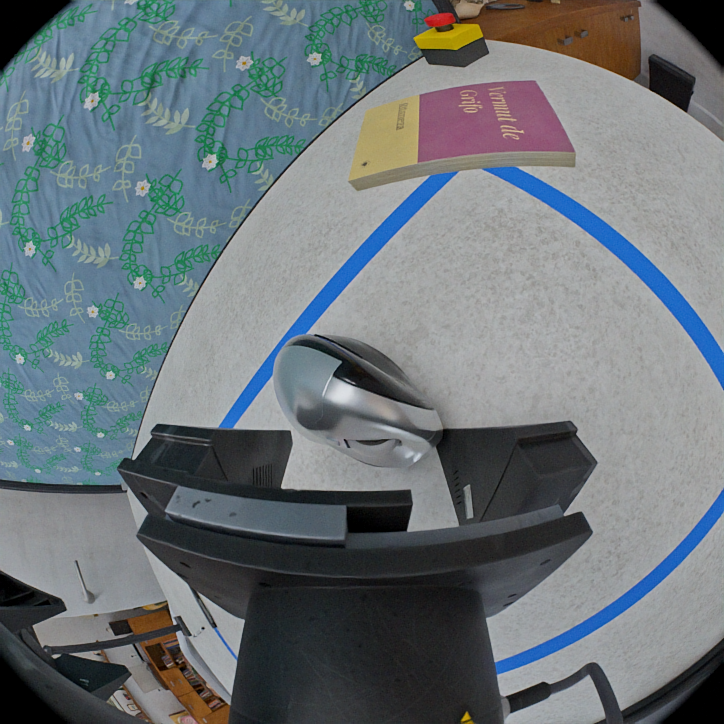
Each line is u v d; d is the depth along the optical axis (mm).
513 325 155
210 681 534
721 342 67
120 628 1335
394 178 211
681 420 85
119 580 473
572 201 136
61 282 196
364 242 221
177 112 165
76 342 263
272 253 285
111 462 465
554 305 142
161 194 232
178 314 374
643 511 89
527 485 61
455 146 171
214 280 349
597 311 127
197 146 216
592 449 119
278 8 104
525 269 154
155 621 1805
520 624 110
